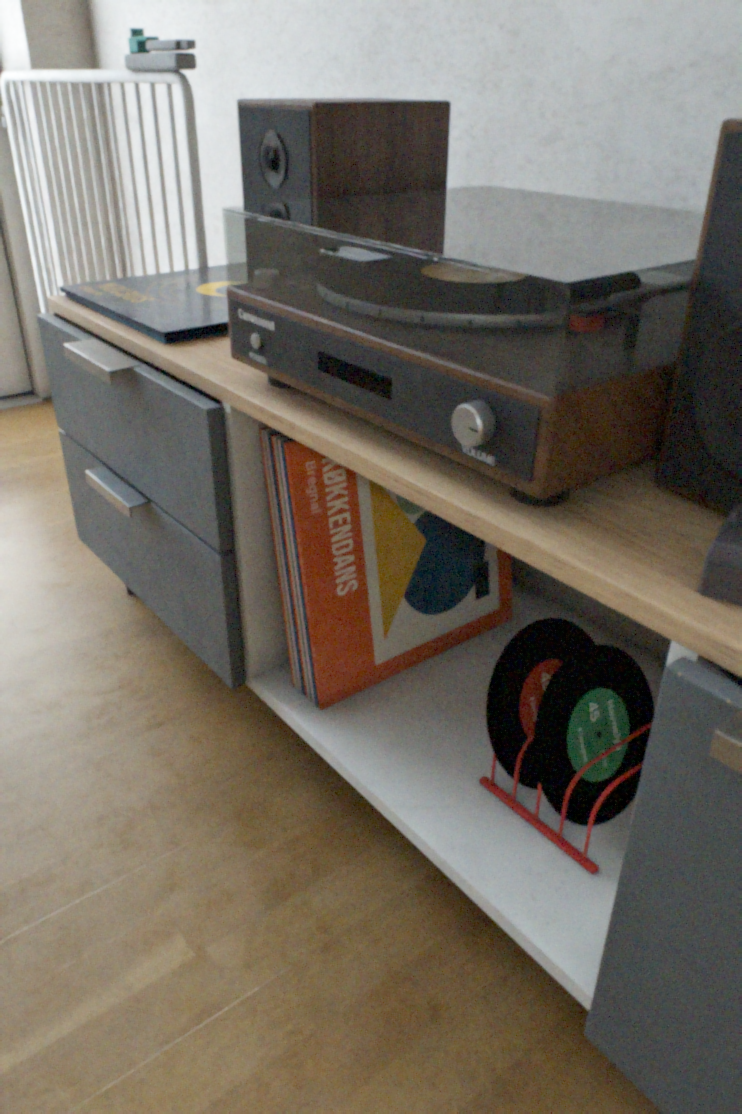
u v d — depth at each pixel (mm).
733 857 490
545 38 958
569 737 802
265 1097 721
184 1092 724
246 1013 785
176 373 936
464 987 809
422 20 1090
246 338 819
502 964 831
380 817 995
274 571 987
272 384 855
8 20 1799
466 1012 788
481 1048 759
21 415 2164
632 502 627
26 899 892
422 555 1014
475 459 614
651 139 894
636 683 858
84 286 1188
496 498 631
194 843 959
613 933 597
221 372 896
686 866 522
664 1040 588
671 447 619
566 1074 739
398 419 669
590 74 927
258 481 921
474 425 579
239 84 1449
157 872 924
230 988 807
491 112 1048
